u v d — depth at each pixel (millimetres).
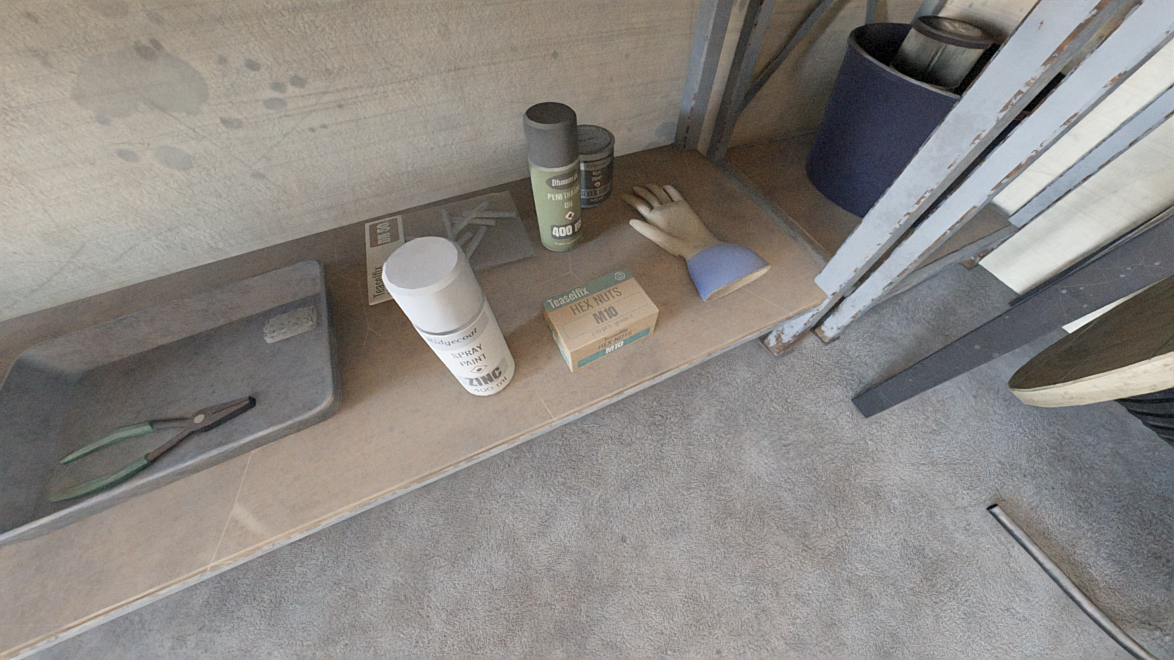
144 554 302
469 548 483
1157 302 447
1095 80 292
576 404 405
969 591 471
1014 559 494
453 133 569
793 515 522
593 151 515
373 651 415
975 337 415
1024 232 755
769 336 668
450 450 370
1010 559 494
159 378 394
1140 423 623
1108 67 283
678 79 669
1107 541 510
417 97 505
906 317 745
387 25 428
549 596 456
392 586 453
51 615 273
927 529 515
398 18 427
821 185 737
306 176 518
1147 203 588
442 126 553
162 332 414
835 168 686
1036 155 349
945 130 319
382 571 462
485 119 574
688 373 651
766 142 861
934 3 716
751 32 595
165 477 313
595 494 530
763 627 445
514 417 393
